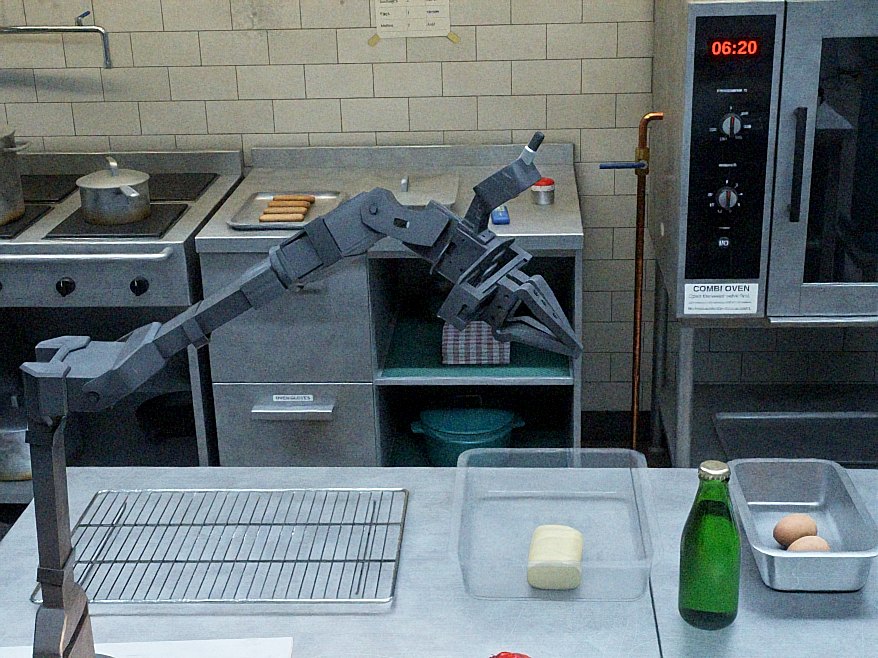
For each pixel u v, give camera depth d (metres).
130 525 1.786
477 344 3.378
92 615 1.600
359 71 3.728
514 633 1.535
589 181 3.798
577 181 3.800
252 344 3.271
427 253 1.117
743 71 2.883
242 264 3.196
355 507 1.840
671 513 1.797
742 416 3.676
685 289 3.072
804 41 2.850
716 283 3.062
